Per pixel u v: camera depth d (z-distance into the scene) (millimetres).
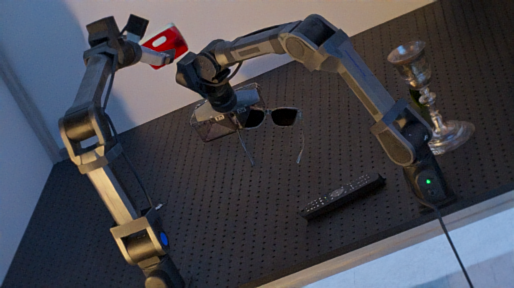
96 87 2643
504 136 2632
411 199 2577
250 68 3611
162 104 3672
